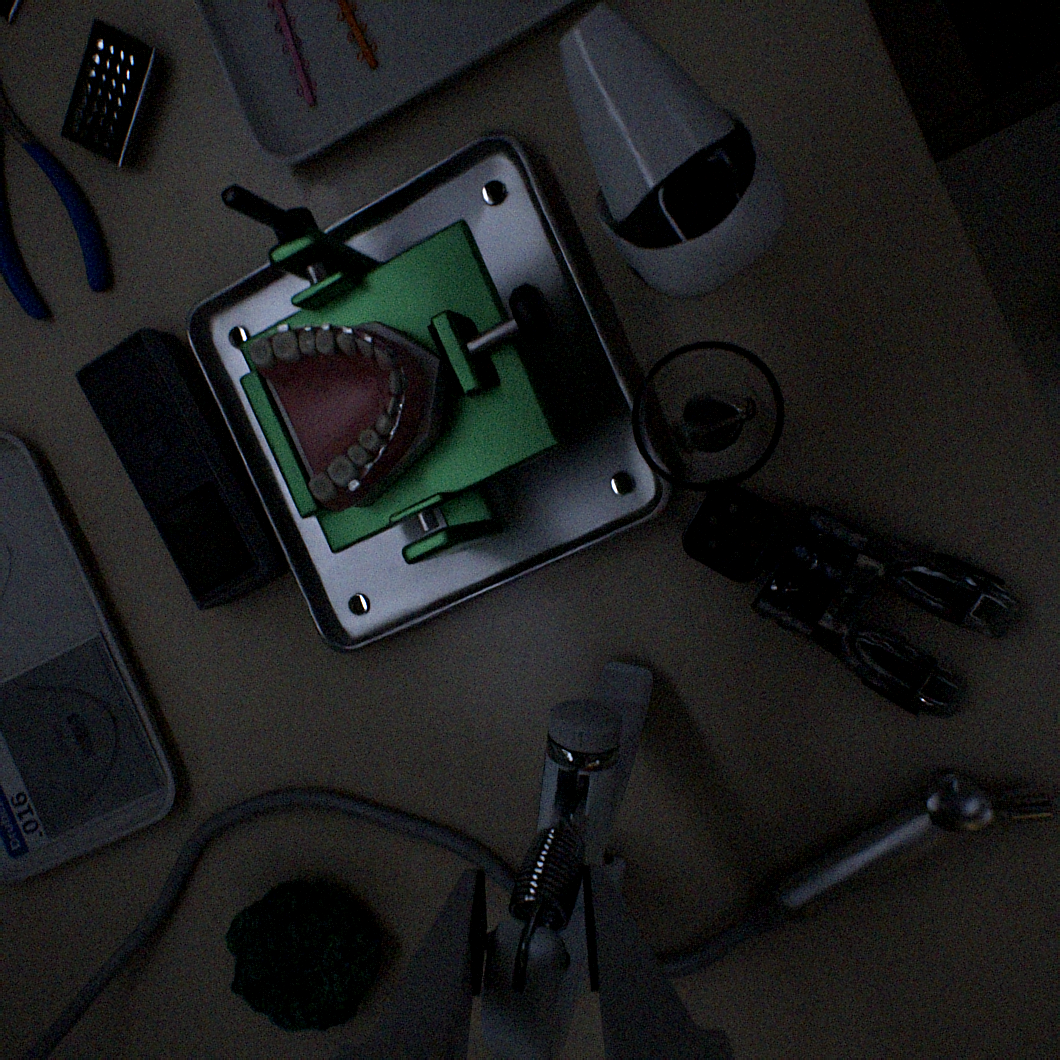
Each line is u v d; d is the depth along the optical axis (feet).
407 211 1.326
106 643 1.503
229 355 1.411
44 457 1.514
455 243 1.147
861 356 1.204
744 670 1.271
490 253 1.301
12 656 1.546
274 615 1.439
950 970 1.239
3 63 1.471
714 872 1.303
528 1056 0.846
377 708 1.409
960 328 1.175
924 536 1.203
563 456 1.298
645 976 0.736
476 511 1.315
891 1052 1.266
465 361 1.118
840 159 1.193
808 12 1.191
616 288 1.272
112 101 1.390
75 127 1.407
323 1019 1.381
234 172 1.395
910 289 1.185
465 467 1.166
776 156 1.211
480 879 0.899
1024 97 3.769
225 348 1.412
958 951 1.235
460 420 1.163
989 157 3.773
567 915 0.861
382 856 1.426
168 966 1.531
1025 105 3.770
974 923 1.227
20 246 1.492
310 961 1.339
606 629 1.313
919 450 1.196
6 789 1.562
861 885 1.204
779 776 1.271
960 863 1.225
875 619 1.225
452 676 1.376
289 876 1.467
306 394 1.152
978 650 1.199
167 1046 1.541
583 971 0.996
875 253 1.191
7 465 1.520
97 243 1.437
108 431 1.398
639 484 1.275
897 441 1.201
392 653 1.396
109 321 1.466
